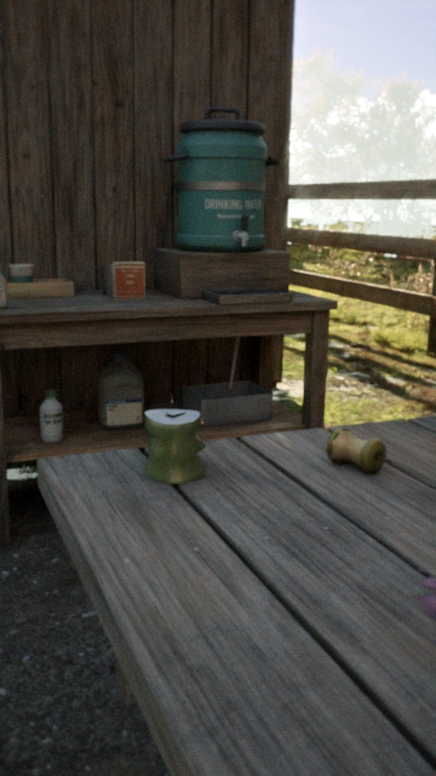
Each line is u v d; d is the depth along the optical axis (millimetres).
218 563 610
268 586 589
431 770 390
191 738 411
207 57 2690
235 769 389
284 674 468
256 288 2577
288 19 3858
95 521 686
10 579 2112
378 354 5317
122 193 2690
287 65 3913
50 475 799
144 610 538
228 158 2446
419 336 5858
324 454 879
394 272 11146
